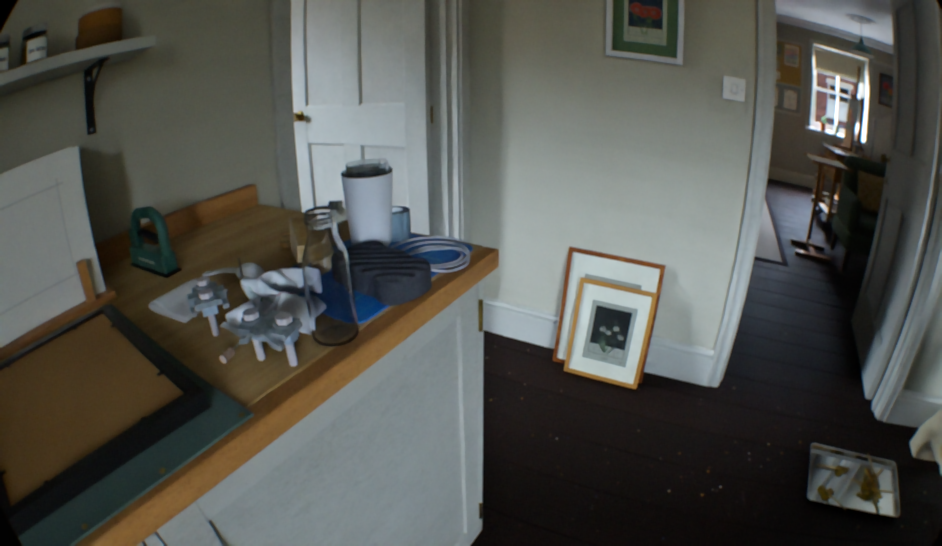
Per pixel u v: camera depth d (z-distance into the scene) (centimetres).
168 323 56.9
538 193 194.5
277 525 49.3
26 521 20.6
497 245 212.9
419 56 181.9
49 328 51.2
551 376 196.5
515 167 195.2
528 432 165.5
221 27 89.0
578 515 129.2
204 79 89.8
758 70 132.3
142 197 83.1
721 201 158.6
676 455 149.2
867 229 264.6
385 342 57.6
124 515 27.2
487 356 210.8
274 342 46.3
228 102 97.8
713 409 169.8
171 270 71.9
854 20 342.4
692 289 176.0
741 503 124.0
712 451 148.6
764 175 145.5
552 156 185.7
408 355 68.5
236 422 40.1
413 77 186.9
